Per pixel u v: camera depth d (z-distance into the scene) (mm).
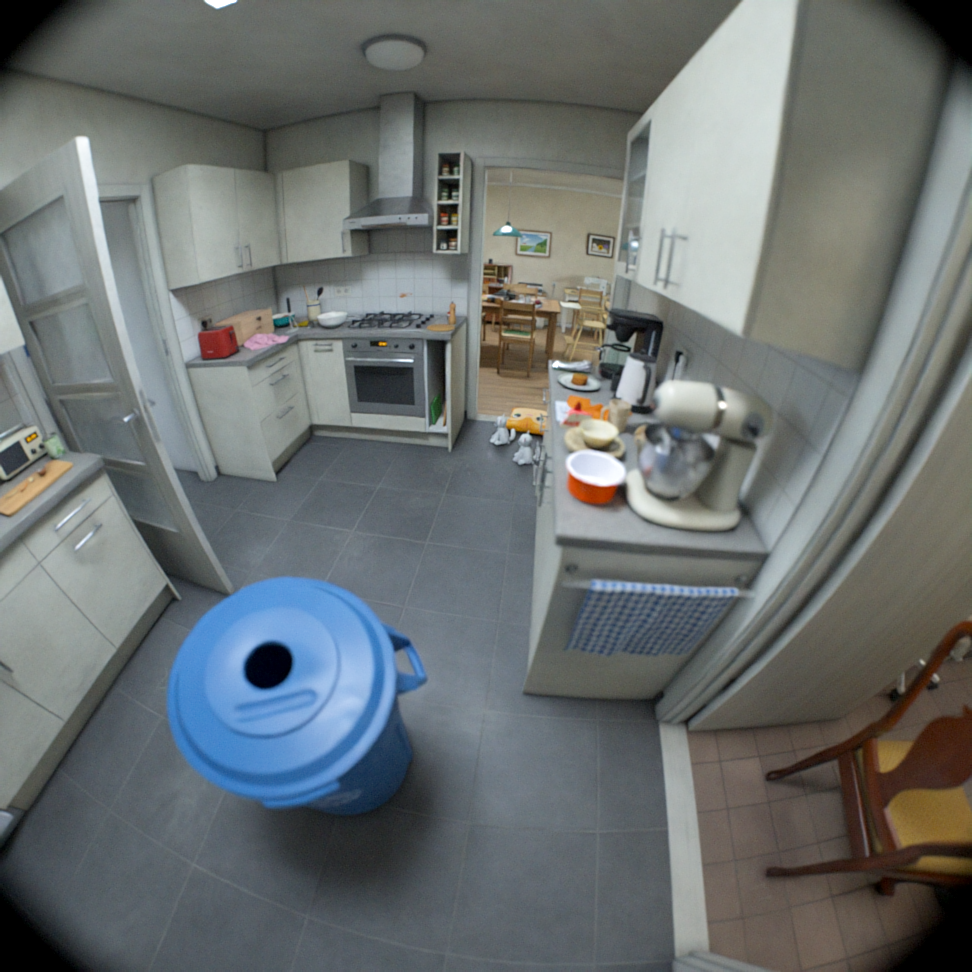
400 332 2372
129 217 1409
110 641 1113
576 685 1324
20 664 690
